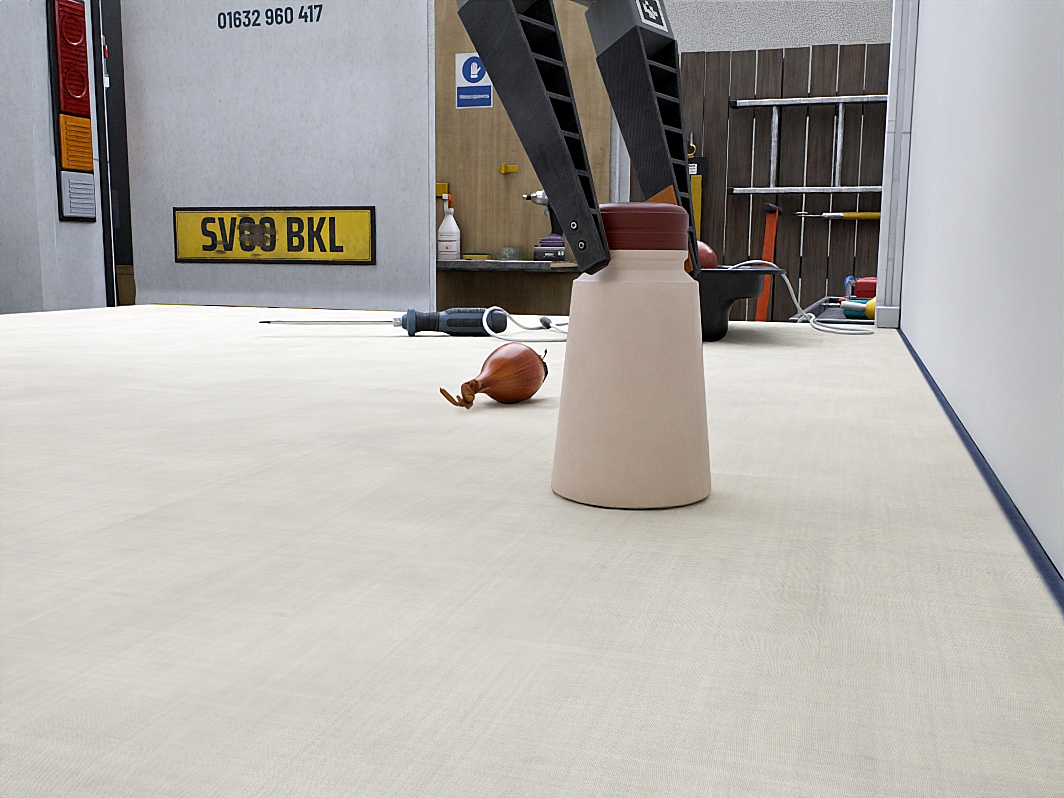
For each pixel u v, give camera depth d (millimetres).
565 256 3753
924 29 1104
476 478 411
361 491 387
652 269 362
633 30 412
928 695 212
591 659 229
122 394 637
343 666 224
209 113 2342
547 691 212
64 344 963
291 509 359
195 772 178
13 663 224
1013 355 394
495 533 331
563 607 263
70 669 221
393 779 176
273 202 2319
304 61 2252
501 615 256
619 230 361
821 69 3967
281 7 2252
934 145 865
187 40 2343
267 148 2305
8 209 2347
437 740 191
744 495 386
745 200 4130
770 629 249
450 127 3833
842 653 234
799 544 322
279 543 317
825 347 1006
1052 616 259
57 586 275
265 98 2297
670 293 360
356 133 2226
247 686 213
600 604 265
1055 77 340
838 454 467
